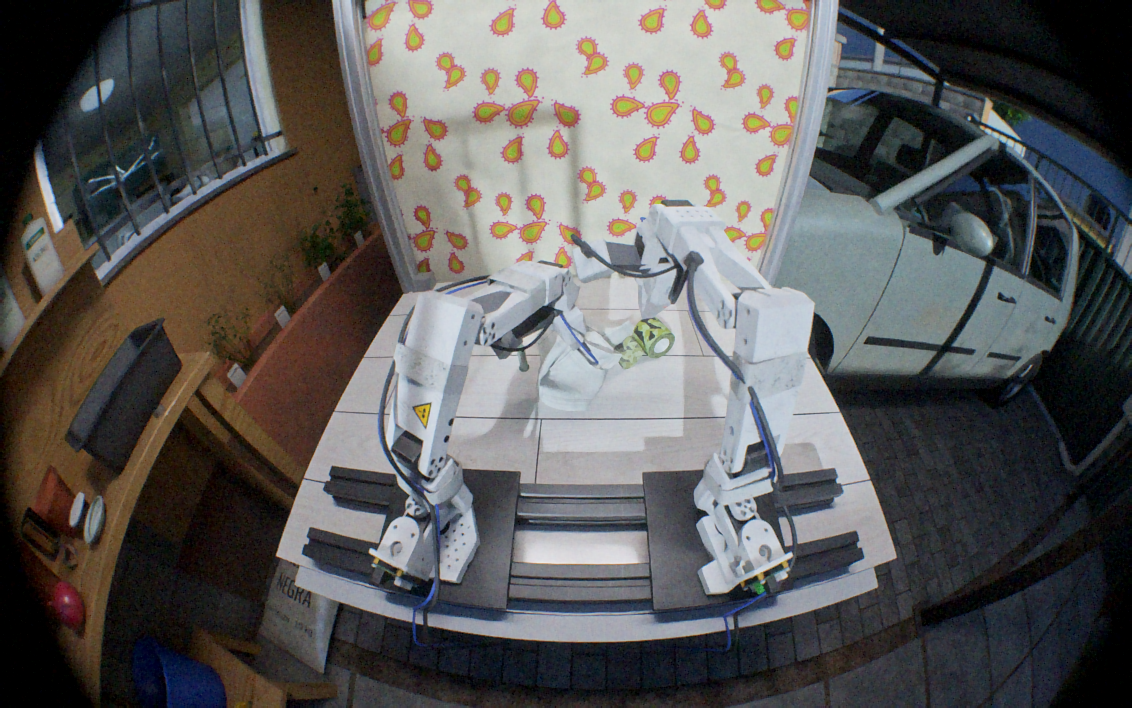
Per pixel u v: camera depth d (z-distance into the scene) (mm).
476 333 250
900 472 1082
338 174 1205
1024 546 604
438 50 387
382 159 520
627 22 365
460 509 319
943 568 740
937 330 836
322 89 899
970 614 549
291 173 913
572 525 380
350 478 375
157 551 369
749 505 273
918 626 620
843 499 380
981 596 412
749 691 643
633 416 495
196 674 246
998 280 631
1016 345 806
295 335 864
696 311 218
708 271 238
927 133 1171
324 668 632
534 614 314
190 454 581
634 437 470
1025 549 590
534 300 318
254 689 350
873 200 629
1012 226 1320
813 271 758
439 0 312
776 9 300
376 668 678
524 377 550
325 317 1010
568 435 474
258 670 538
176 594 382
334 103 1011
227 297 735
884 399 1373
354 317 1186
